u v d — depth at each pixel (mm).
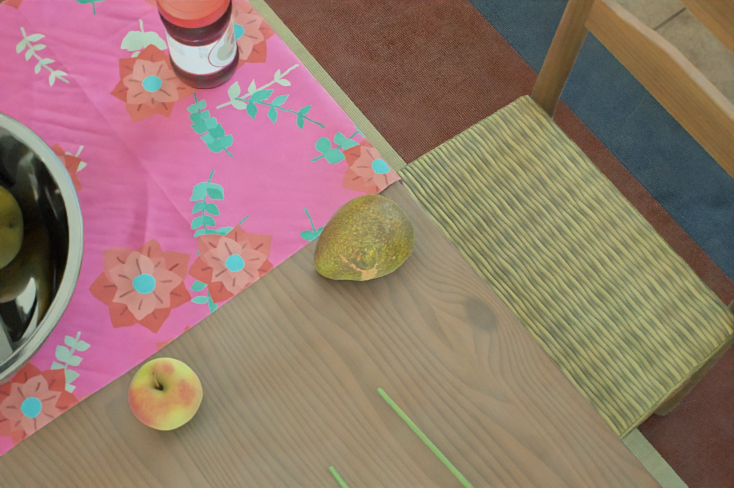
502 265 1489
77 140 1217
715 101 1311
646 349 1453
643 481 1102
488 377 1135
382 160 1214
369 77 2105
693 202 2027
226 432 1115
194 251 1176
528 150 1544
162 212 1190
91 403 1124
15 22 1263
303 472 1103
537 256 1493
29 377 1131
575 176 1532
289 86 1239
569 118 2080
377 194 1200
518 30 2140
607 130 2073
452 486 1099
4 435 1112
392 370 1137
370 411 1123
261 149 1215
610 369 1444
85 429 1115
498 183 1528
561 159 1540
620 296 1476
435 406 1125
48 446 1109
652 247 1499
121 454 1107
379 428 1117
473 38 2134
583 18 1411
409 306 1159
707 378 1921
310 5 2155
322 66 2112
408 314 1156
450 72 2110
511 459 1108
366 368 1137
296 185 1202
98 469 1102
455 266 1174
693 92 1330
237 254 1175
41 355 1139
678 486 1861
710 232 2008
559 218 1511
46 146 1084
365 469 1104
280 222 1188
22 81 1240
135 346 1142
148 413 1072
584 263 1491
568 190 1525
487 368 1138
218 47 1177
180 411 1073
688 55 2131
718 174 2045
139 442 1111
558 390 1131
